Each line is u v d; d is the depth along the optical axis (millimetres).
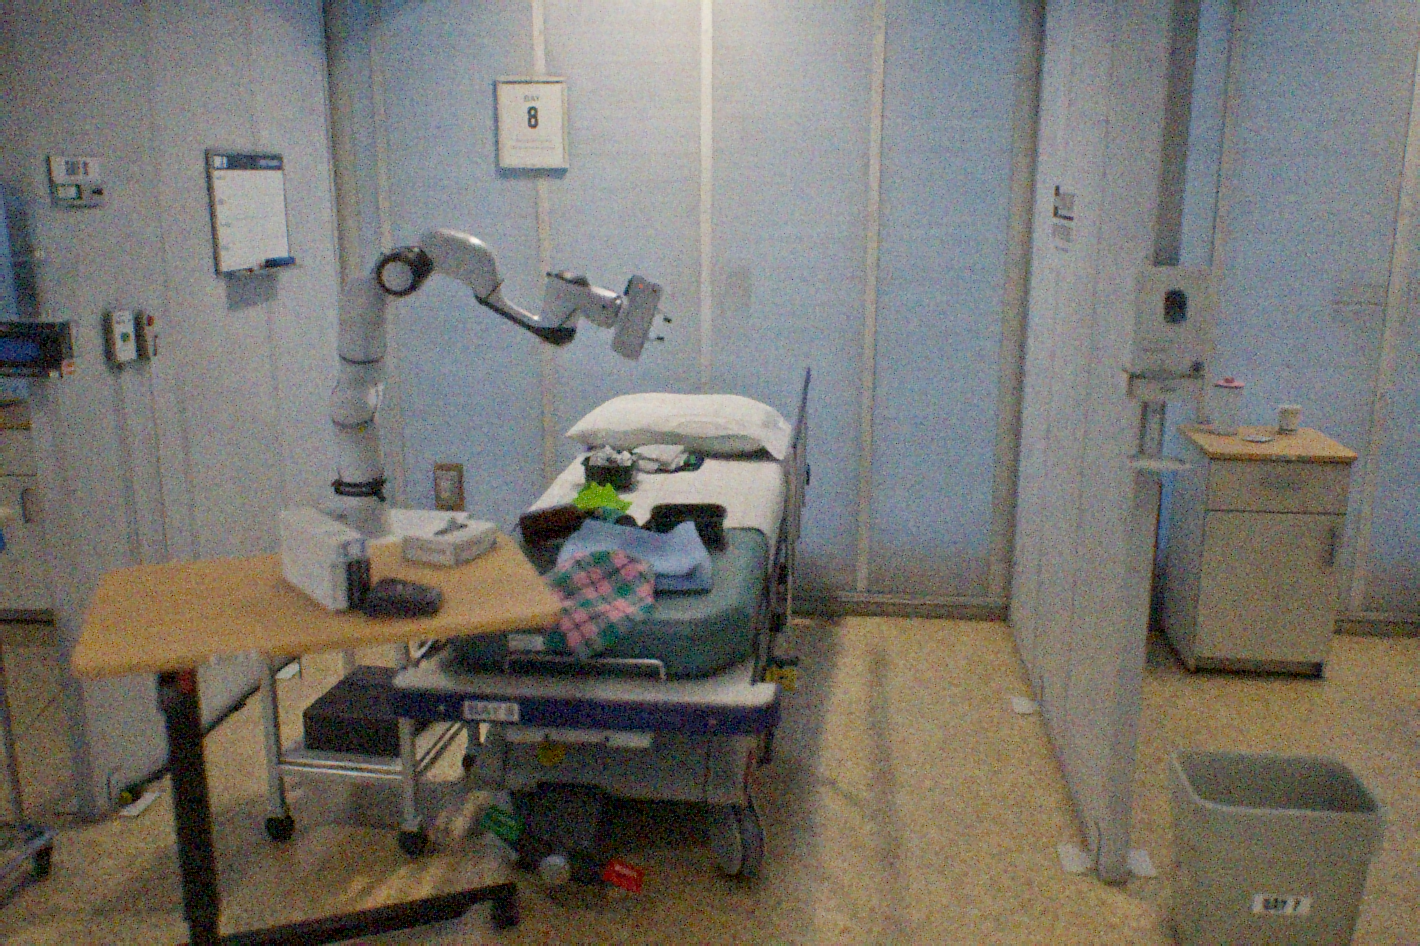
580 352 4575
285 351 4167
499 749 2835
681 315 4506
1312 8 4065
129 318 3216
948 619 4640
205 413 3657
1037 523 4021
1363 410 4332
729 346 4513
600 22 4308
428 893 2868
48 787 3355
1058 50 3866
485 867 2976
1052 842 3095
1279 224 4225
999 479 4515
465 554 2397
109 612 2115
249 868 2968
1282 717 3811
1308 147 4162
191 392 3575
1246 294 4287
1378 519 4411
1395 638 4463
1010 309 4376
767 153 4348
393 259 2866
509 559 2411
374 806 3260
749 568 2843
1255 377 4346
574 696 2464
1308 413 4355
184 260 3517
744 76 4298
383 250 4563
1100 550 3050
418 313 4606
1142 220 2704
